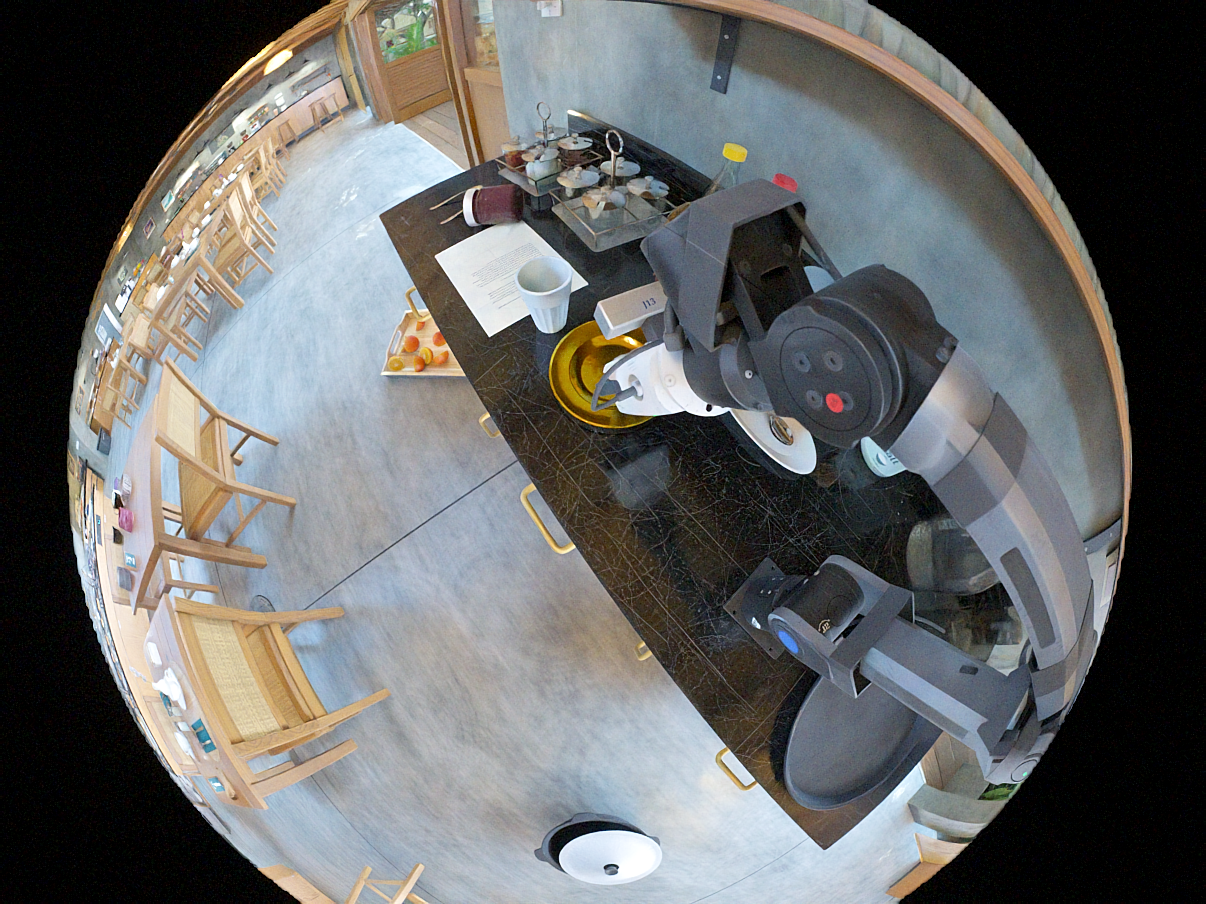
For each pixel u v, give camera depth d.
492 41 3.458
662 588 0.396
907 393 0.099
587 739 1.078
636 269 0.529
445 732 1.063
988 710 0.081
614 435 0.448
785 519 0.419
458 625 1.195
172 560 1.143
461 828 0.908
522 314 0.500
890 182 0.254
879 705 0.334
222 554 0.921
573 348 0.469
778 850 0.834
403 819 0.890
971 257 0.214
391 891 0.613
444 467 1.366
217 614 0.524
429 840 0.860
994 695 0.085
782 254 0.144
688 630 0.382
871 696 0.340
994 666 0.343
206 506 0.838
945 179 0.175
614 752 1.061
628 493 0.428
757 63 0.248
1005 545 0.068
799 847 0.822
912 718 0.318
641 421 0.437
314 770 0.673
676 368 0.240
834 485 0.432
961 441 0.081
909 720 0.317
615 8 0.267
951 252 0.240
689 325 0.183
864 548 0.406
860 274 0.111
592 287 0.517
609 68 0.437
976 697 0.098
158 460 0.661
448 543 1.282
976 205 0.157
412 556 1.263
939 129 0.121
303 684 0.742
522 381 0.469
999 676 0.092
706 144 0.456
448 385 1.469
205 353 1.612
